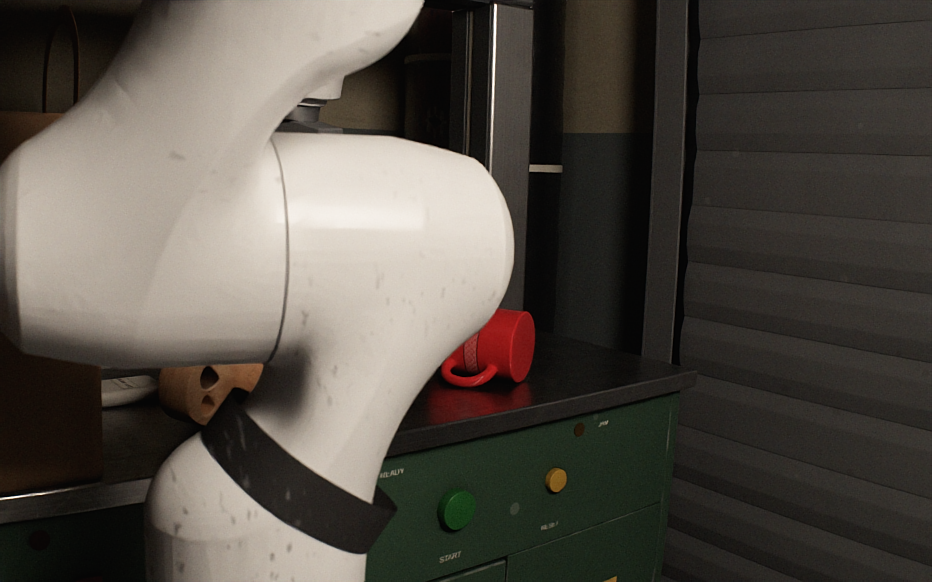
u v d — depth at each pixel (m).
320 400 0.365
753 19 1.115
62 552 0.601
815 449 1.027
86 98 0.338
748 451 1.110
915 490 0.907
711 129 1.179
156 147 0.312
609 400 0.905
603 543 0.945
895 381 0.937
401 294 0.366
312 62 0.304
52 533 0.596
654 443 0.982
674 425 1.002
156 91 0.311
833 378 1.009
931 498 0.889
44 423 0.582
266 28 0.296
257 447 0.365
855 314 0.985
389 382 0.370
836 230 1.010
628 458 0.956
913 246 0.921
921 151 0.923
